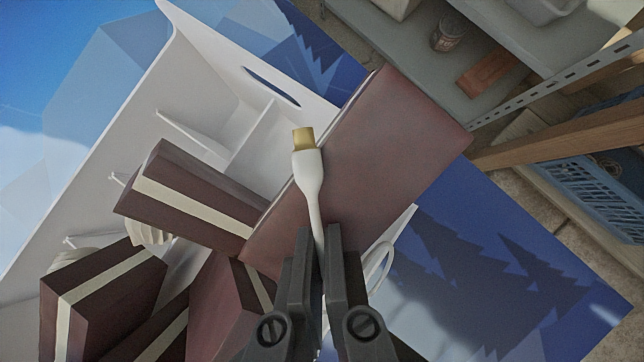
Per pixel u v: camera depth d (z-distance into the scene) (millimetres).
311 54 329
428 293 290
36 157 352
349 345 62
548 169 834
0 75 370
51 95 359
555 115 899
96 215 235
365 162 108
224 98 295
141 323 197
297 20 335
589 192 782
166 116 236
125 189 148
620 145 488
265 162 247
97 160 204
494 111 802
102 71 355
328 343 295
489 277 285
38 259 211
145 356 146
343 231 119
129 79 350
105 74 354
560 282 278
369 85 97
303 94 154
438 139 104
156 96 216
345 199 114
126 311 163
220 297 146
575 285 277
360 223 118
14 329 200
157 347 155
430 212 298
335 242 94
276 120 237
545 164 818
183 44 210
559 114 898
